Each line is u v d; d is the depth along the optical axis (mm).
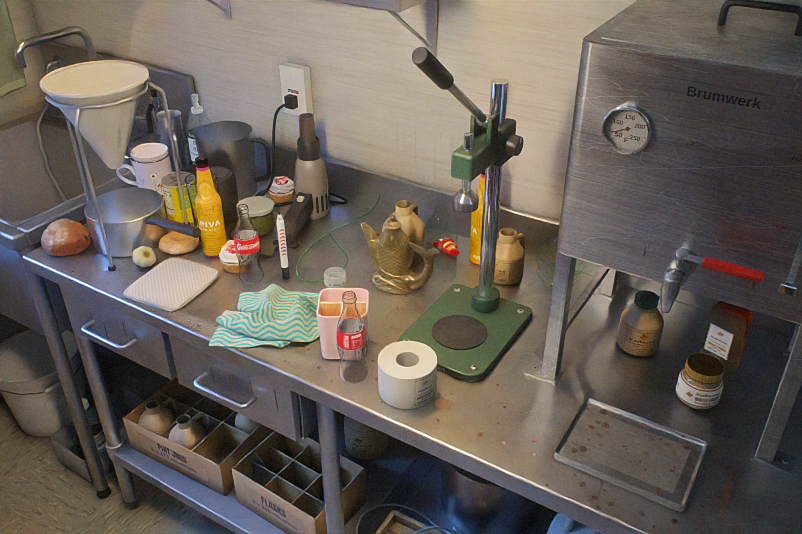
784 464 1163
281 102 1886
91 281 1600
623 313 1387
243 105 1962
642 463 1158
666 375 1342
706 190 1013
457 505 1758
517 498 1700
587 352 1396
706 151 989
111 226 1629
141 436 1958
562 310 1243
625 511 1095
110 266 1629
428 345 1390
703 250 1055
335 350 1366
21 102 2303
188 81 2001
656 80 981
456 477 1712
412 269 1633
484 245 1409
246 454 1917
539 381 1330
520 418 1254
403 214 1594
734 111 947
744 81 925
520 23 1455
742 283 1048
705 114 968
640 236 1097
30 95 2321
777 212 977
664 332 1445
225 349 1417
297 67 1779
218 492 1892
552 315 1259
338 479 1526
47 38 1948
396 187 1786
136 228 1647
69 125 1663
